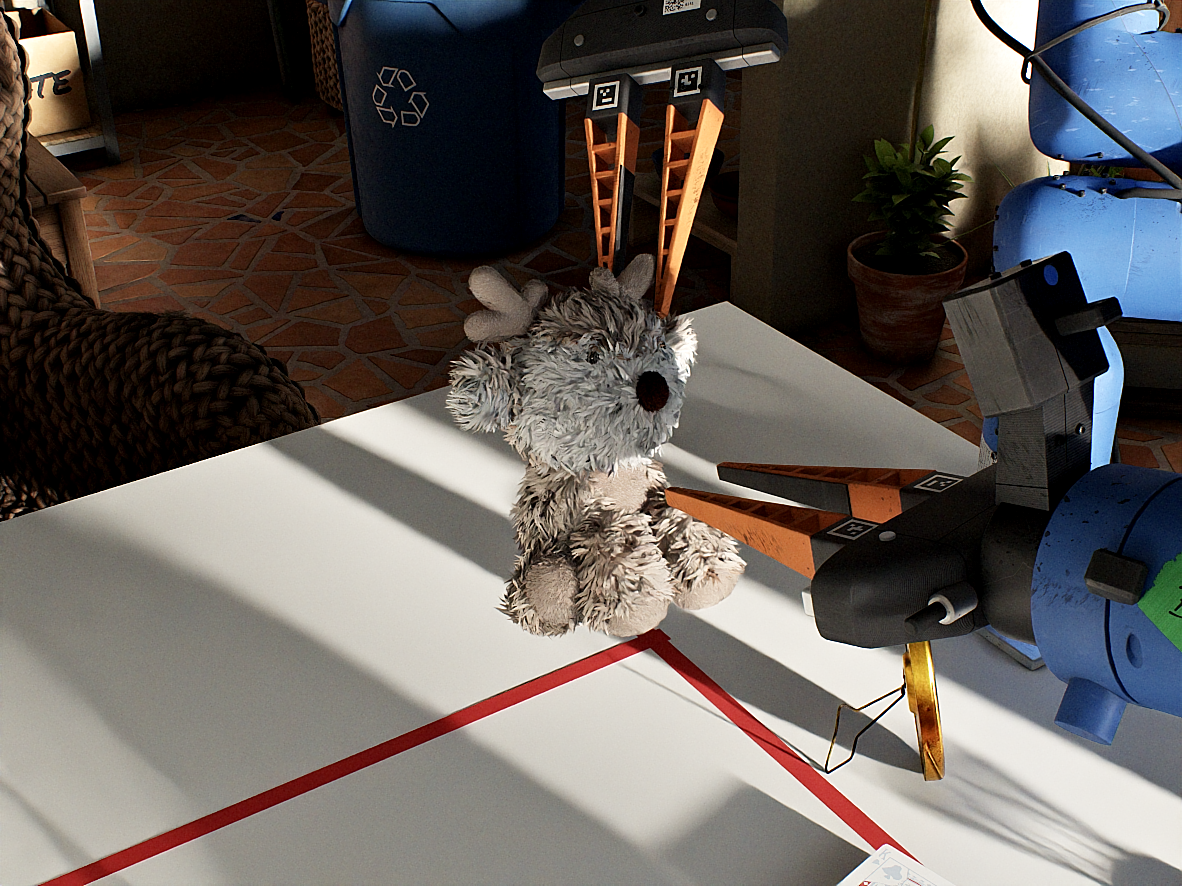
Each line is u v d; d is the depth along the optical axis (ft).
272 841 3.298
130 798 3.418
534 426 2.303
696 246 12.416
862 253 10.594
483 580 4.101
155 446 6.358
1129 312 3.582
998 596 1.719
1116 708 1.631
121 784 3.457
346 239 12.656
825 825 3.311
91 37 13.656
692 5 2.519
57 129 14.017
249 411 6.103
